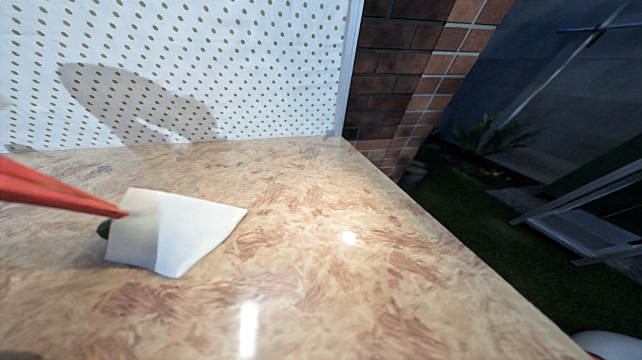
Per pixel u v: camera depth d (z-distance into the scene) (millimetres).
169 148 575
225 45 434
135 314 204
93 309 207
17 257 258
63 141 535
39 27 355
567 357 182
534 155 1922
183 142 616
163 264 243
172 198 259
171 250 249
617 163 1213
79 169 459
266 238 294
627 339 716
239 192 394
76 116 490
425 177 1921
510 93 2022
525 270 1072
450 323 203
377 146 980
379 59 631
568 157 1697
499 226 1360
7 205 345
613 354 669
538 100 1820
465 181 1843
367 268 255
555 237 1146
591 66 1491
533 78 1827
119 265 251
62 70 412
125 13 363
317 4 409
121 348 180
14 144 515
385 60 636
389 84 709
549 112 1763
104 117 506
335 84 561
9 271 241
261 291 227
